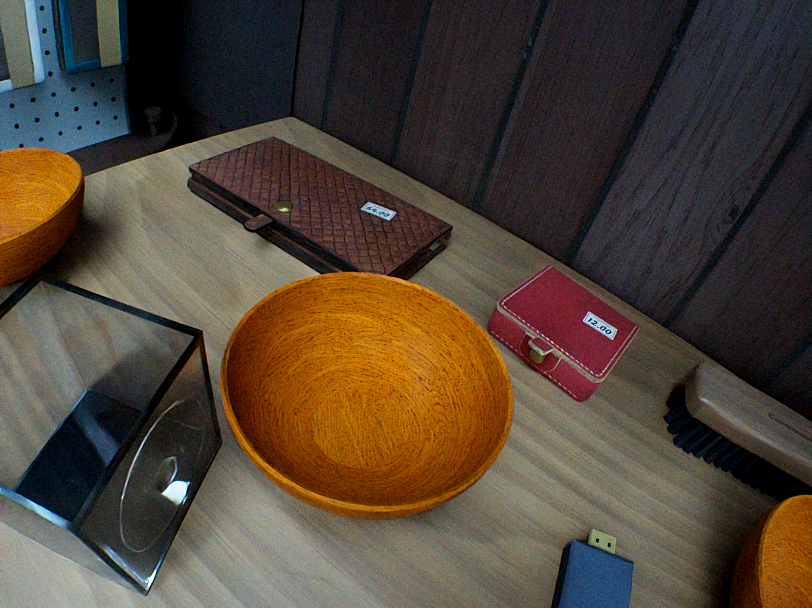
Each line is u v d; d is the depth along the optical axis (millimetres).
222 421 207
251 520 177
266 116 511
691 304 328
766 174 255
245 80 503
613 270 357
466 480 155
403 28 363
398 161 436
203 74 546
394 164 443
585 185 339
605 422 258
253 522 176
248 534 172
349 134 456
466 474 170
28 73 341
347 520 187
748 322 304
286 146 377
